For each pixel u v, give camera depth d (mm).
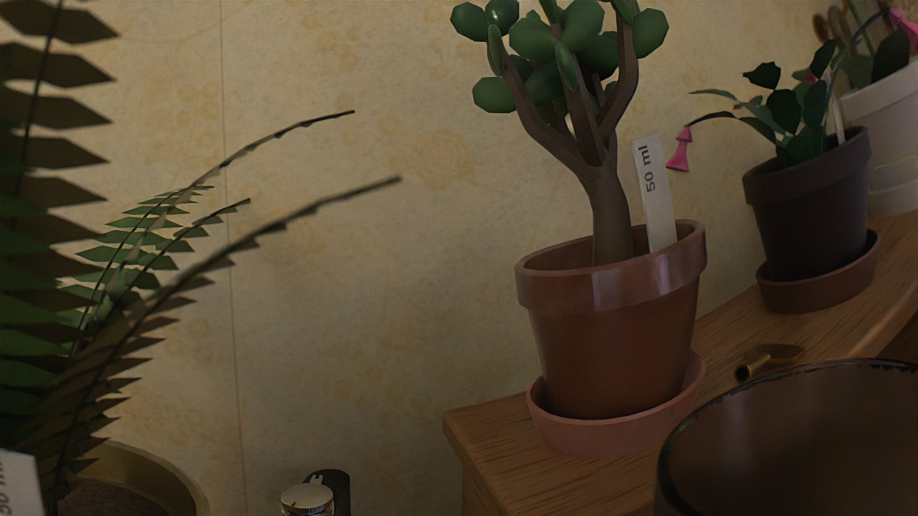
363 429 199
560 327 125
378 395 209
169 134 303
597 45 175
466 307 227
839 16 216
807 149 126
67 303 110
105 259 175
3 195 92
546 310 131
